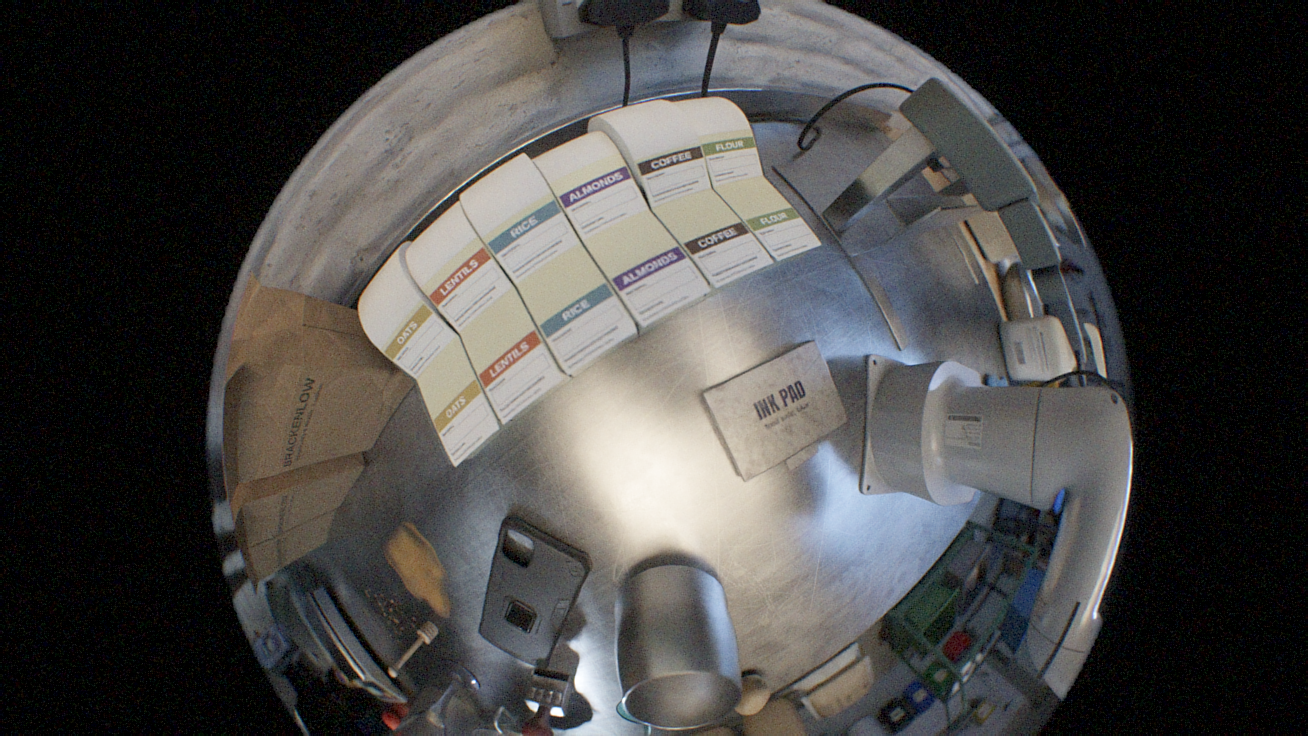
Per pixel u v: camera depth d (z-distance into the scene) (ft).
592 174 0.446
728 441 0.717
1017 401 0.284
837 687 3.108
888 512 0.831
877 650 4.476
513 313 0.570
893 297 0.753
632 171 0.473
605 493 0.761
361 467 0.665
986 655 1.793
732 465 0.774
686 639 0.478
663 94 0.436
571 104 0.402
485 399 0.587
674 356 0.736
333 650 0.524
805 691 3.490
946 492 0.573
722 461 0.771
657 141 0.400
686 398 0.749
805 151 0.665
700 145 0.434
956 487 0.573
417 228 0.459
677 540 0.787
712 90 0.441
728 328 0.736
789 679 0.892
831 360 0.762
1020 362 0.698
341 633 0.619
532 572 0.733
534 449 0.738
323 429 0.367
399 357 0.482
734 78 0.410
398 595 0.754
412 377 0.555
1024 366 0.674
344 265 0.329
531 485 0.747
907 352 0.776
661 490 0.769
